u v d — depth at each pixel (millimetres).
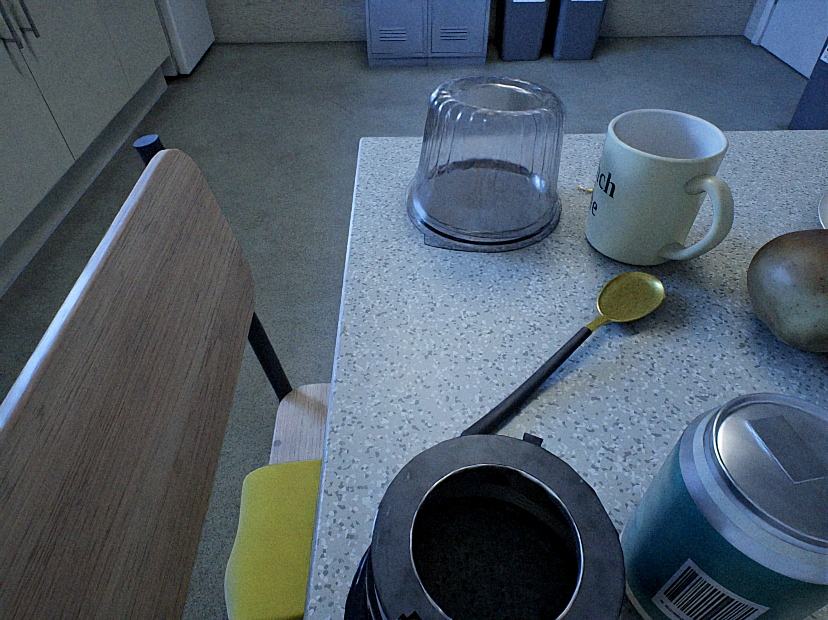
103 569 288
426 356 356
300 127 2236
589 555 174
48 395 269
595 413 322
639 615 243
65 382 282
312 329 1393
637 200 381
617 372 344
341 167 1994
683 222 391
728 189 349
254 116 2316
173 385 385
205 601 925
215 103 2417
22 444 249
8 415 247
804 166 529
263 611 503
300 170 1981
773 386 335
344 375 345
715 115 2282
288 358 1322
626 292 396
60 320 292
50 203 1708
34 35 1556
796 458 175
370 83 2567
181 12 2480
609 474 293
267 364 650
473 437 206
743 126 2206
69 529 269
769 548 162
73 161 1727
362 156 552
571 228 458
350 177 1942
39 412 262
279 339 1368
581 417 320
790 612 177
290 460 625
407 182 514
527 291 401
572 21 2621
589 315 382
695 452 185
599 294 383
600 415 321
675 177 360
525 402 328
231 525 1021
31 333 1392
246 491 602
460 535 270
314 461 623
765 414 188
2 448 238
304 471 612
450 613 244
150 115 2333
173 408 380
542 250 436
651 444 306
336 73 2663
